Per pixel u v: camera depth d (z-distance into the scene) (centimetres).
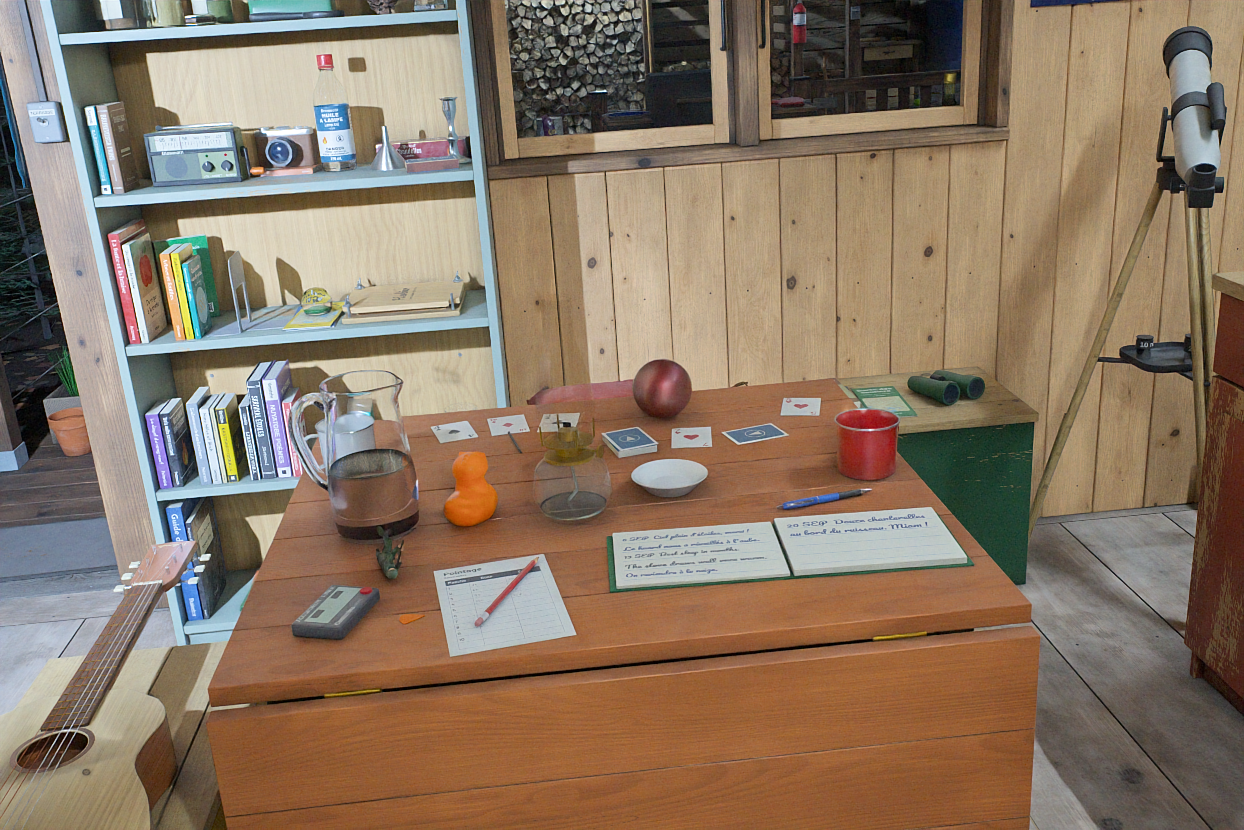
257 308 284.7
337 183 250.3
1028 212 297.1
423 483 177.7
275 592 146.8
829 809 136.0
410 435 198.4
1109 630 268.2
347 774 128.6
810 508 160.5
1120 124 292.2
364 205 280.5
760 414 197.4
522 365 297.7
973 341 306.8
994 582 137.8
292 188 249.8
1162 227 301.6
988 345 307.6
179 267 255.0
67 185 271.0
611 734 130.1
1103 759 224.7
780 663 129.2
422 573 149.2
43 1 233.7
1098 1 281.5
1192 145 231.5
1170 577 289.5
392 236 283.5
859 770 134.6
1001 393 287.5
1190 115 240.4
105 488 294.9
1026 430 277.1
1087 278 304.2
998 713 133.9
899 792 136.1
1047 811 211.8
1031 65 285.3
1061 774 221.3
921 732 133.7
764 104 290.7
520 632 133.4
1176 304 308.7
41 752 166.2
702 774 132.9
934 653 130.5
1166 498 326.9
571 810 132.8
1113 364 312.6
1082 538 312.1
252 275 283.4
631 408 204.5
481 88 274.9
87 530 357.0
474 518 160.4
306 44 267.9
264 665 130.3
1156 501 326.9
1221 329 223.2
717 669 128.7
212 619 282.4
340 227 281.7
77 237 274.9
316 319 268.2
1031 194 295.6
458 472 161.6
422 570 150.0
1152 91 290.1
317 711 125.8
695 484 165.1
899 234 295.7
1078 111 290.1
